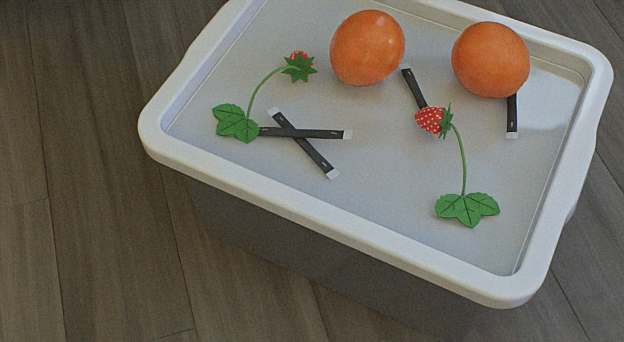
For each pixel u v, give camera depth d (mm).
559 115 790
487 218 718
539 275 655
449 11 846
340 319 873
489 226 712
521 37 826
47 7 1164
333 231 684
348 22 763
